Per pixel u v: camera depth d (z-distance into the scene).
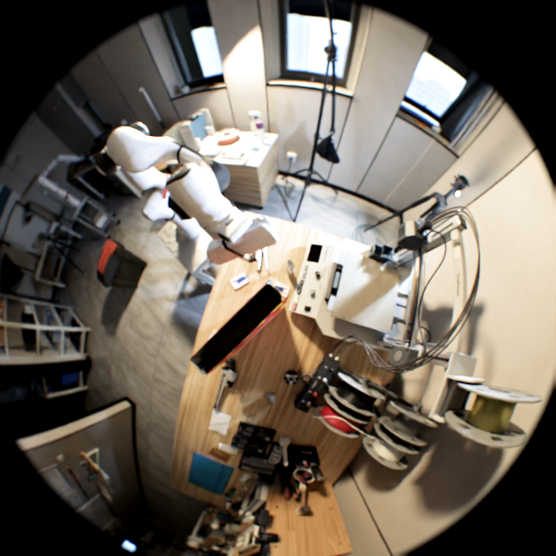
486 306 0.225
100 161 0.231
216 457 0.515
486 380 0.144
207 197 0.280
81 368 1.131
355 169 1.220
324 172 1.415
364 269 0.551
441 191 0.775
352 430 0.369
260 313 0.343
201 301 1.425
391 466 0.195
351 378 0.531
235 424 0.557
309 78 0.576
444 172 0.685
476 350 0.225
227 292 0.661
